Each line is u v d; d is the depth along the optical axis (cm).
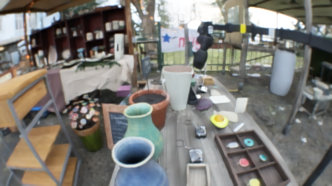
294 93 240.5
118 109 127.7
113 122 134.3
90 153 136.0
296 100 118.6
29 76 67.7
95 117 143.5
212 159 39.6
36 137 86.5
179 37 341.5
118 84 170.5
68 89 174.6
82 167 117.5
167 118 61.9
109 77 163.6
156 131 35.5
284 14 279.1
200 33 60.7
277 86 234.0
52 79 168.8
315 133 121.2
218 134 46.0
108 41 218.0
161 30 334.3
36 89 74.4
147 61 49.3
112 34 220.6
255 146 41.0
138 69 458.0
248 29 48.5
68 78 167.4
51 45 222.5
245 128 51.1
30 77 64.2
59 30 198.7
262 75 360.3
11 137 139.5
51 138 87.8
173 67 68.6
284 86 222.8
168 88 63.0
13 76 375.3
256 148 38.8
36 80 72.4
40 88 79.9
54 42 202.7
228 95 79.5
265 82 307.2
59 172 82.4
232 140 45.4
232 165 35.9
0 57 407.3
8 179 71.4
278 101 215.6
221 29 59.2
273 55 349.7
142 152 25.1
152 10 517.6
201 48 62.9
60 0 205.7
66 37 219.2
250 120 55.5
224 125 49.1
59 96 178.4
